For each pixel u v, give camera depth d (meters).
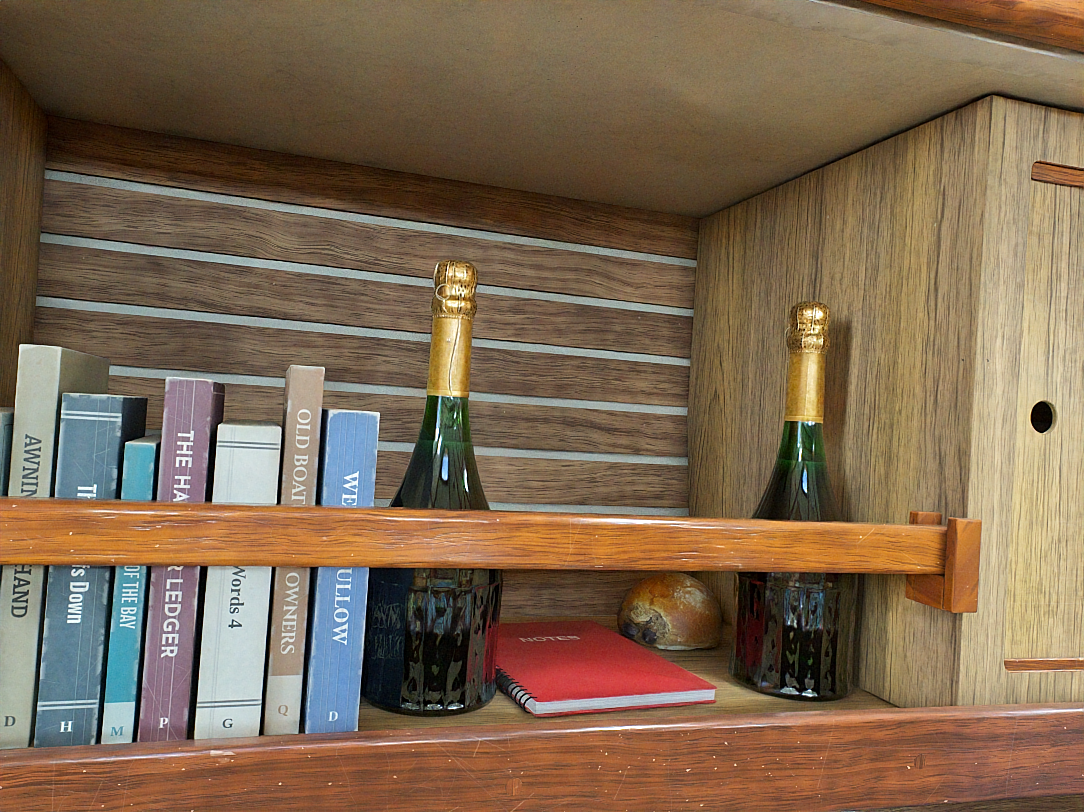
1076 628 0.651
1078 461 0.651
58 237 0.825
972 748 0.571
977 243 0.621
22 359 0.490
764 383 0.874
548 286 0.979
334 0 0.546
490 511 0.516
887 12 0.520
